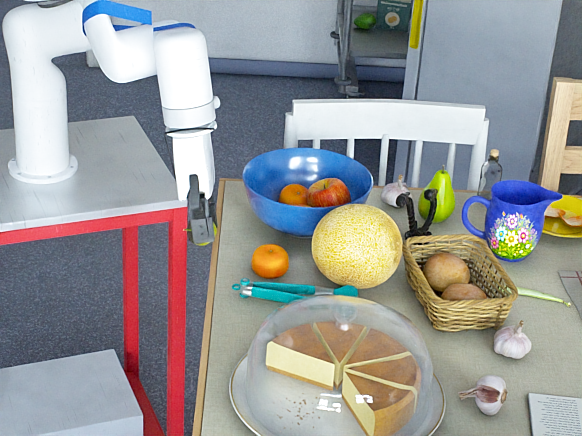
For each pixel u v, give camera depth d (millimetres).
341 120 2298
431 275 1946
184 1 4507
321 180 2119
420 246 1990
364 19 4255
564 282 2015
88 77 4530
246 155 4027
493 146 3522
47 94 2086
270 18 4540
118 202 2107
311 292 1926
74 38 2065
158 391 2888
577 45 3446
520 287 1997
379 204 2223
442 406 1683
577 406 1710
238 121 4260
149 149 2296
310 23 4550
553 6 3241
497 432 1662
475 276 1989
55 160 2155
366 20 4252
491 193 2034
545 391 1750
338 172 2181
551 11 3250
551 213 2216
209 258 3436
